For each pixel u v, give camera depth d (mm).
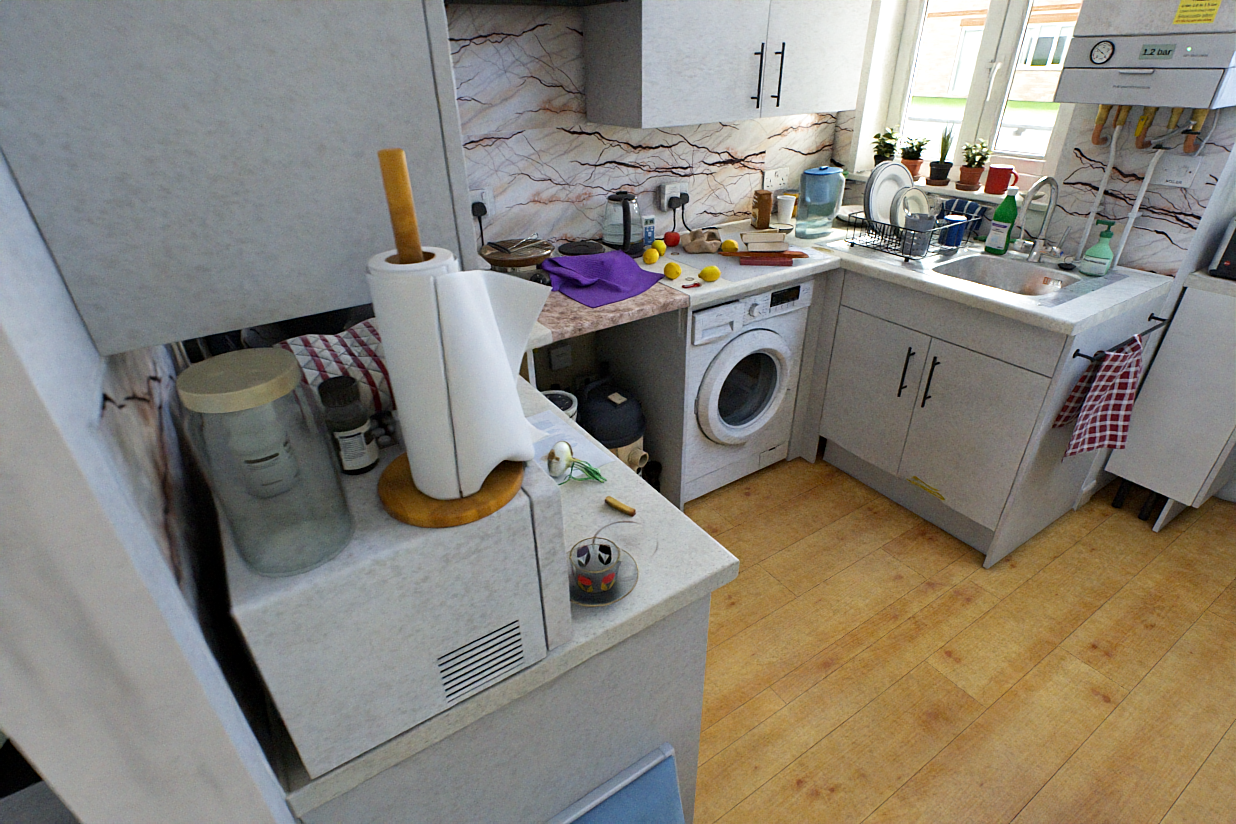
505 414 612
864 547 2251
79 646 408
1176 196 1895
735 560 918
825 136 2793
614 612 836
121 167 462
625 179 2326
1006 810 1469
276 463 635
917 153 2560
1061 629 1919
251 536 597
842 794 1507
